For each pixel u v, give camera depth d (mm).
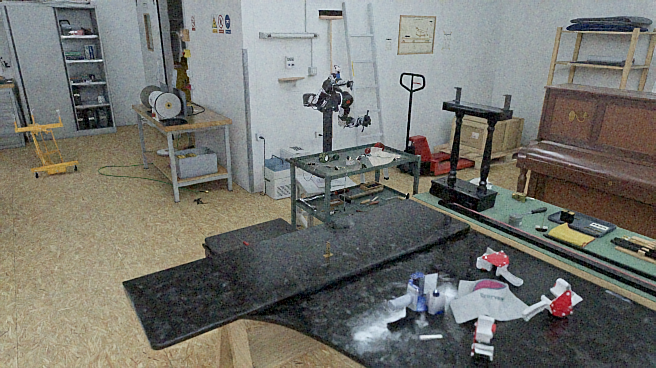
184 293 1567
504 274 1715
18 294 2878
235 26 4170
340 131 5102
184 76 7523
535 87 6025
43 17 6122
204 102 5304
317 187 3520
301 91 4631
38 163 5521
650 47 4809
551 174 3448
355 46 4865
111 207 4246
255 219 4031
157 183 4895
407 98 5581
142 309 1476
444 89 5941
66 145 6343
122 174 5167
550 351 1350
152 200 4426
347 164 2819
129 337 2500
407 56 5365
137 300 1525
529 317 1488
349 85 2973
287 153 4481
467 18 5788
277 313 1508
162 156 5141
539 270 1799
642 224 3217
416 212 2277
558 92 3536
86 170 5288
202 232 3766
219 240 2601
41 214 4070
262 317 1490
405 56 5346
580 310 1548
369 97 5206
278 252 1859
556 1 5579
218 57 4666
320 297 1600
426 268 1802
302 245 1921
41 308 2741
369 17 4800
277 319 1478
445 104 2406
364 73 5053
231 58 4391
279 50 4341
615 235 2095
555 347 1367
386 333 1418
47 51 6264
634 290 1656
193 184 4881
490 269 1781
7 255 3353
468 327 1452
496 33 6231
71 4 6260
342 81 2971
